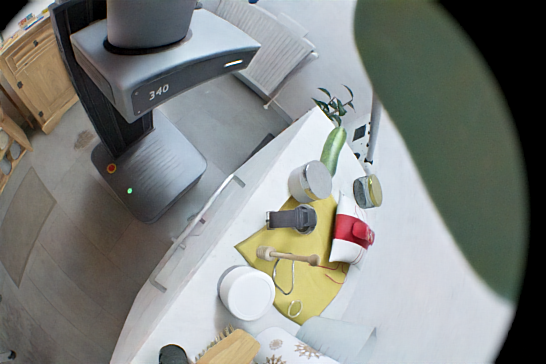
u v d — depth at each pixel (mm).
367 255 397
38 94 352
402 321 198
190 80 222
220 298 207
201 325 206
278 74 985
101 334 721
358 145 630
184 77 204
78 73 189
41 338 468
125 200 681
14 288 430
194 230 531
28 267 539
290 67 882
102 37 115
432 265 199
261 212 257
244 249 239
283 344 194
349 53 602
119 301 814
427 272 204
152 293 382
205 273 217
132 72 142
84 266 750
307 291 280
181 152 800
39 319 507
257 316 187
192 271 228
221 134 1172
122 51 132
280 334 220
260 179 282
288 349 181
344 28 461
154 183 738
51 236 663
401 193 387
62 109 629
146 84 160
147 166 730
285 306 258
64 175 726
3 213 437
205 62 199
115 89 146
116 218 865
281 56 836
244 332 194
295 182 260
